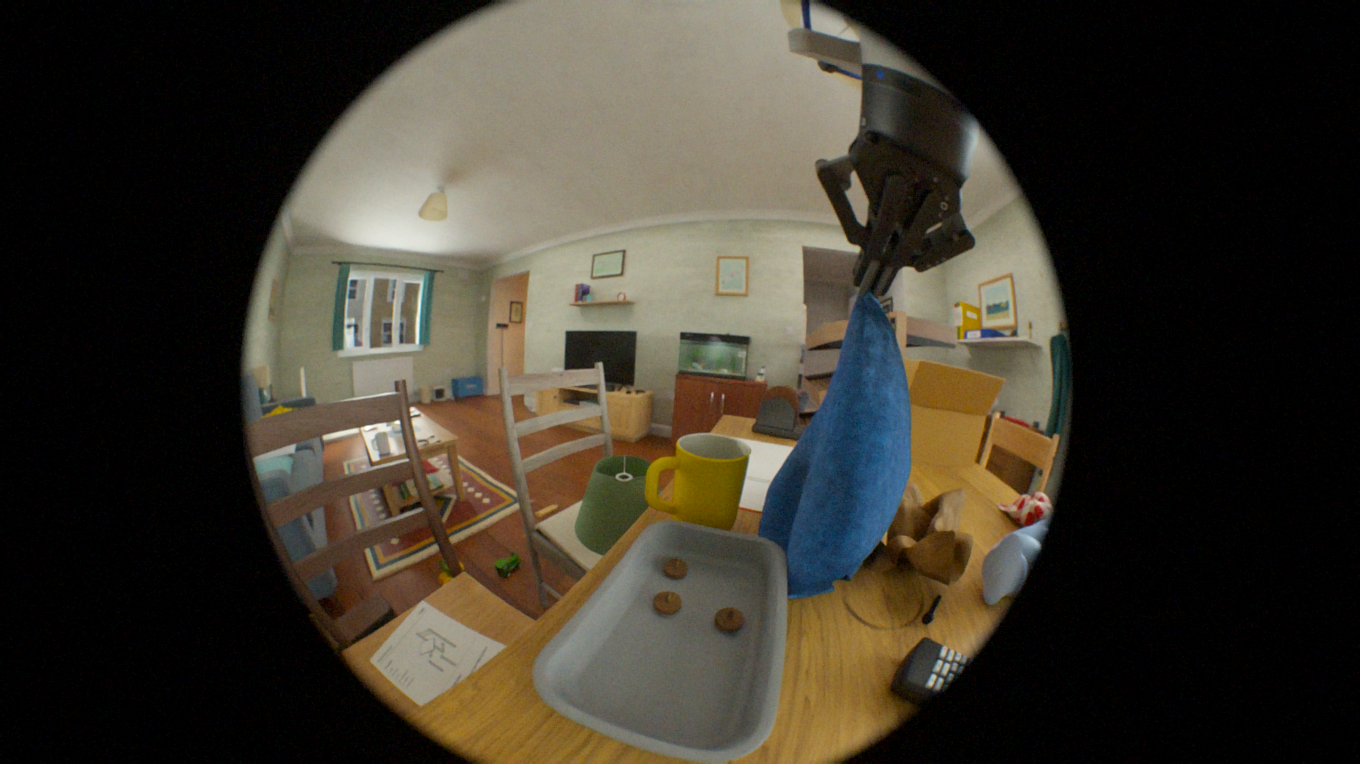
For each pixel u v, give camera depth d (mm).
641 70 659
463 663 178
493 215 2192
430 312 3168
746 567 203
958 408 325
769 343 2331
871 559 171
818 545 149
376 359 2457
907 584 127
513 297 4389
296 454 387
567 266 3155
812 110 726
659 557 220
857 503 139
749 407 2106
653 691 87
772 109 827
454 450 1208
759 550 201
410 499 936
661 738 51
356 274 1865
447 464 1623
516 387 633
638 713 70
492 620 293
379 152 567
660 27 360
